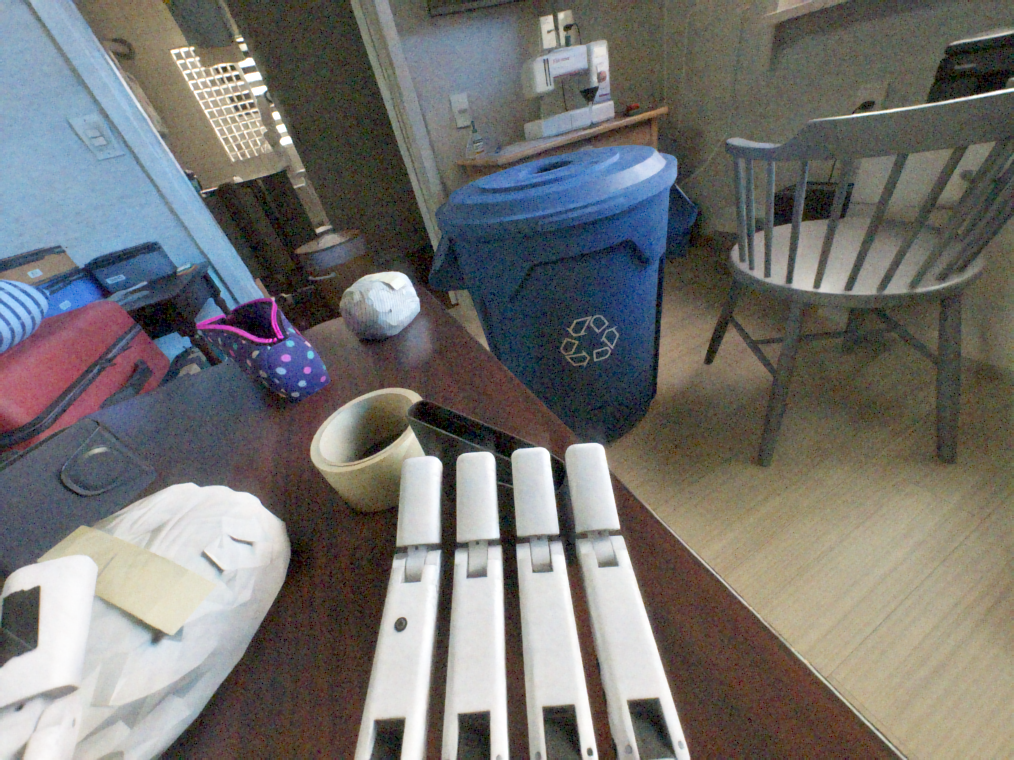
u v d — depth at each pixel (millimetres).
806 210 1373
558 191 698
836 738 143
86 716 160
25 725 74
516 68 1686
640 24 1848
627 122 1540
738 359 1299
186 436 427
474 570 115
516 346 950
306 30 2487
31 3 1051
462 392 379
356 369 468
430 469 130
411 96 1544
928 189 940
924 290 702
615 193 689
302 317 2653
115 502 345
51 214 1249
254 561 221
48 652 80
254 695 198
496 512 124
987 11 1021
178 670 181
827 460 928
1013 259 869
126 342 890
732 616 181
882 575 716
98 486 331
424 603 106
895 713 574
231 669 208
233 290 1559
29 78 1112
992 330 947
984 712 555
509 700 174
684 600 191
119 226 1334
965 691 576
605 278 799
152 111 4221
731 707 156
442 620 208
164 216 1375
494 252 777
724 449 1019
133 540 216
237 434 407
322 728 181
